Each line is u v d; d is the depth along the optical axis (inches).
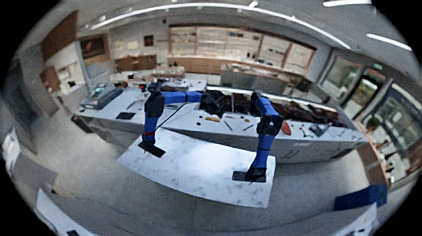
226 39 123.85
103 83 40.01
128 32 112.00
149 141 22.87
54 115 65.58
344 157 62.25
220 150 29.02
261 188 20.97
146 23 103.61
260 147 20.30
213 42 133.62
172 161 25.07
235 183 22.00
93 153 50.05
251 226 29.99
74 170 35.61
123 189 38.68
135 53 148.89
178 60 151.08
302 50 124.10
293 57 138.22
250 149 42.96
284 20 73.09
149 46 140.18
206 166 25.04
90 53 94.13
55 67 38.35
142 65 169.90
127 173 46.64
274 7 45.10
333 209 27.76
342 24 23.49
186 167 24.29
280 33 110.29
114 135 45.73
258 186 21.41
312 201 37.43
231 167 25.31
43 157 27.04
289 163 60.81
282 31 106.63
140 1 33.26
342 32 36.01
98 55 112.44
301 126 40.32
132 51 144.86
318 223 16.15
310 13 32.91
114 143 56.16
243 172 24.00
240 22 106.03
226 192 20.13
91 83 65.58
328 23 34.94
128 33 113.69
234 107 52.69
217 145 30.22
